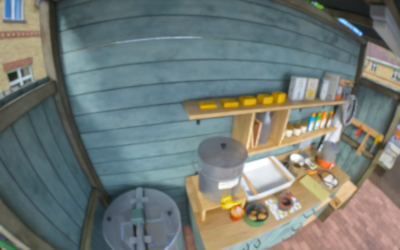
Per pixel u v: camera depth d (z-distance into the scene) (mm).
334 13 792
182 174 1210
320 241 1263
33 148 436
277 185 1179
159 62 795
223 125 1098
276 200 1048
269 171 1333
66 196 612
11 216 207
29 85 423
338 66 1180
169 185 1232
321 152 1322
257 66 959
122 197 919
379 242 886
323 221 1469
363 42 1058
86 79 710
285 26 869
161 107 917
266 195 1091
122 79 777
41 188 436
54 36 519
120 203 875
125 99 832
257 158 1379
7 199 235
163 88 868
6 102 292
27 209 315
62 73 644
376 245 878
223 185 808
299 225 1223
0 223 154
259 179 1255
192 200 1086
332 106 1421
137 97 848
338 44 1057
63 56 607
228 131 1138
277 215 931
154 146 1025
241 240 798
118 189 1115
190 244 1445
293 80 951
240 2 737
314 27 919
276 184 1190
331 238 1250
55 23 501
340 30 966
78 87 712
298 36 926
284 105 914
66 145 721
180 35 757
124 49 709
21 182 327
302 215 1023
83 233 633
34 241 258
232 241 796
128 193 979
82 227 663
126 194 971
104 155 948
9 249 559
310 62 1060
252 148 1036
